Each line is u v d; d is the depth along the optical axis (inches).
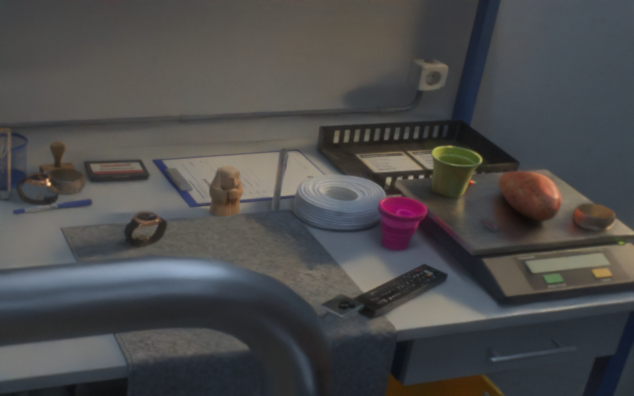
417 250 81.09
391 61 97.74
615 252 80.06
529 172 82.27
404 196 85.53
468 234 78.26
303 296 73.06
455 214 81.02
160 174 88.19
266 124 96.57
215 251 77.34
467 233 78.39
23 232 77.16
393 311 72.85
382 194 84.46
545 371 124.99
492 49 101.04
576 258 78.59
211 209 82.61
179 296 12.68
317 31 93.37
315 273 76.03
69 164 86.36
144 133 92.66
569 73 105.91
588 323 79.21
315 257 78.12
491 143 95.88
